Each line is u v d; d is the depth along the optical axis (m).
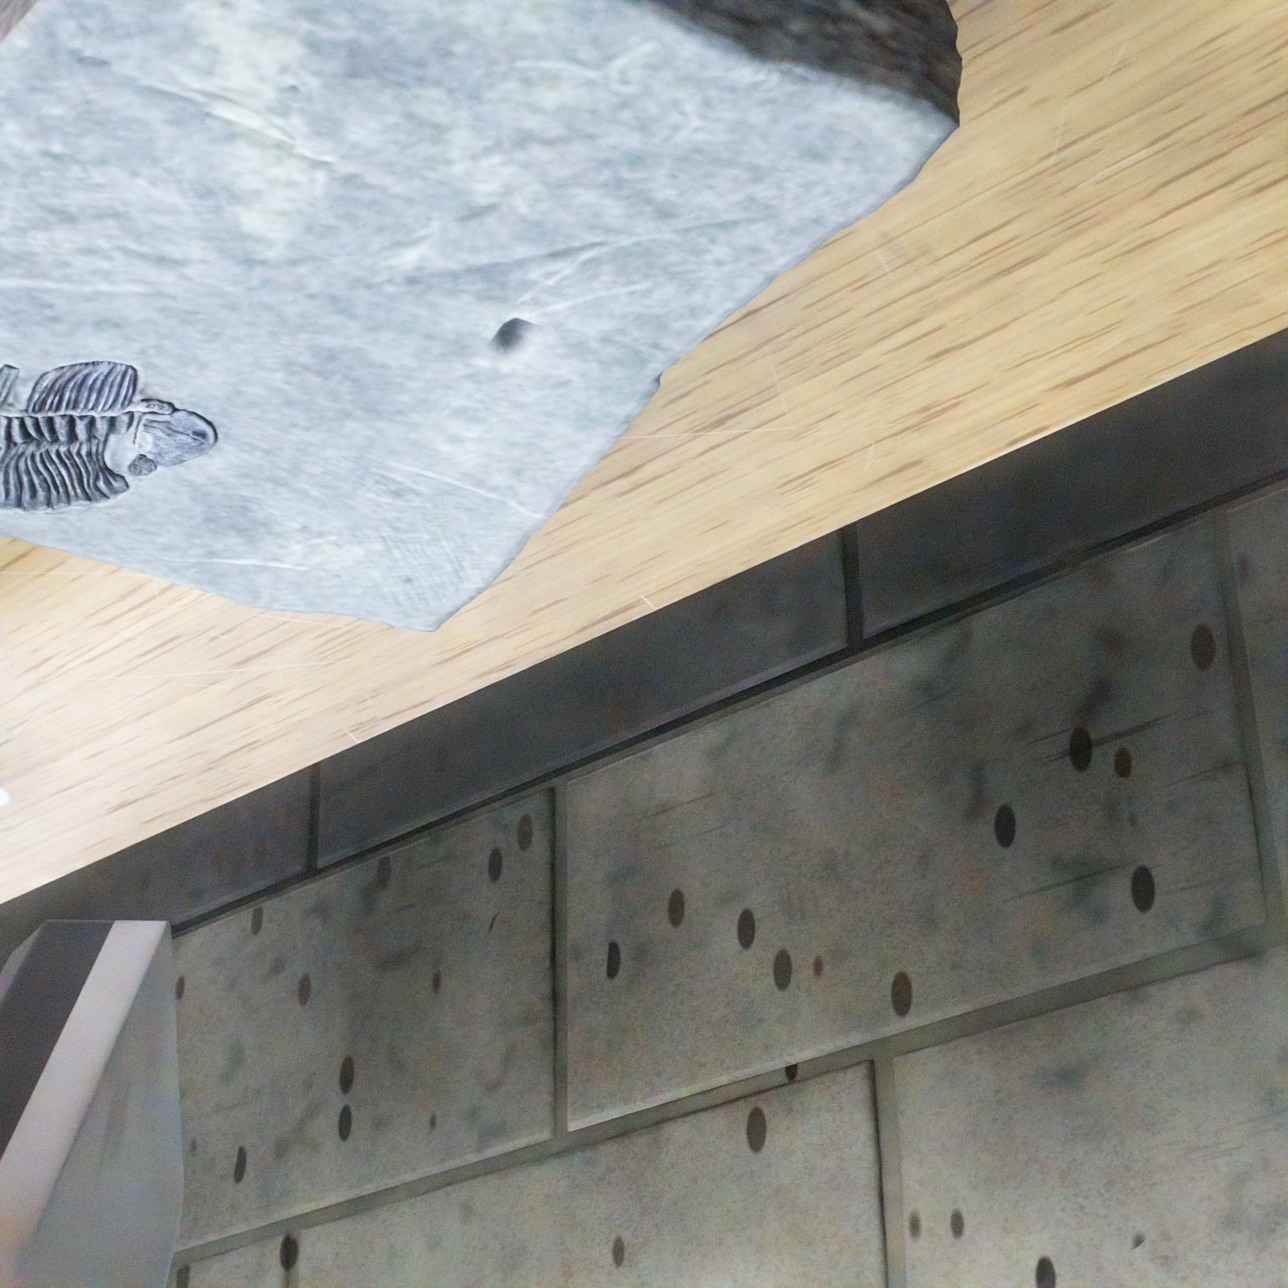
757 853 1.270
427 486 0.296
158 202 0.249
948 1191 1.128
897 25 0.242
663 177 0.247
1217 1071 1.058
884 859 1.214
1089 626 1.178
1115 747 1.145
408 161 0.244
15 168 0.244
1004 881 1.162
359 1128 1.402
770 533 0.364
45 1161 0.125
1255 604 1.122
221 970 1.532
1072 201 0.299
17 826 0.447
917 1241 1.131
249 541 0.306
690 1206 1.224
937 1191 1.132
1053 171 0.294
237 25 0.227
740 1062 1.233
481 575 0.315
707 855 1.293
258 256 0.257
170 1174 0.157
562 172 0.246
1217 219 0.302
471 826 1.422
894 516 1.284
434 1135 1.360
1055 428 0.342
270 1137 1.450
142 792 0.436
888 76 0.238
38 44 0.229
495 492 0.298
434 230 0.254
